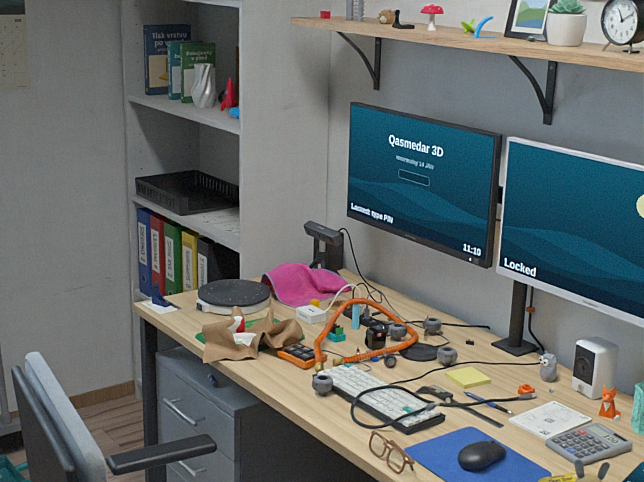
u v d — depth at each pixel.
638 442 1.940
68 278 3.453
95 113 3.358
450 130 2.297
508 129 2.351
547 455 1.881
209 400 2.436
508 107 2.340
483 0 2.351
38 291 3.396
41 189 3.309
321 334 2.339
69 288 3.466
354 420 1.990
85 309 3.526
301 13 2.777
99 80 3.336
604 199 1.965
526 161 2.119
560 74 2.197
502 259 2.225
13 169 3.232
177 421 2.605
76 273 3.468
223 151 3.440
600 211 1.978
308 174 2.939
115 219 3.507
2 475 3.135
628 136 2.075
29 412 1.602
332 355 2.318
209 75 3.093
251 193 2.829
